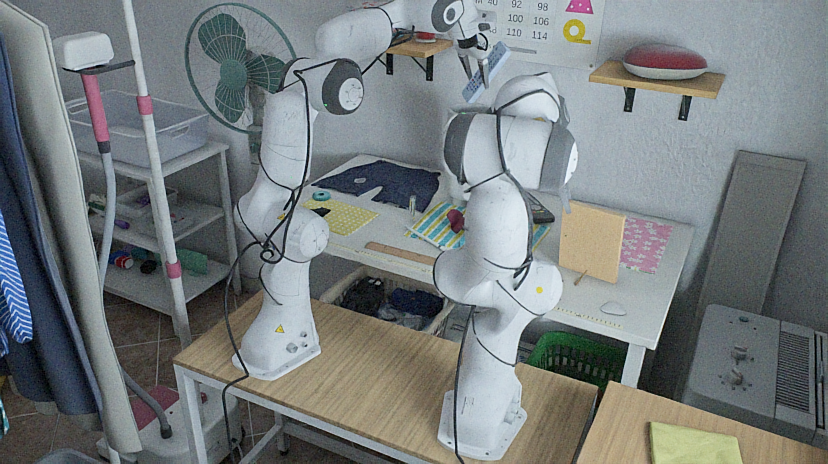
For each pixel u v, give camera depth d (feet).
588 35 6.171
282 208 4.839
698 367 5.017
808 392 4.822
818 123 5.594
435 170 7.491
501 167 3.447
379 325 5.727
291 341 5.188
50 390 5.218
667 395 7.350
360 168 7.444
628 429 4.248
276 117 4.589
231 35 6.686
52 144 4.174
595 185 6.742
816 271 6.084
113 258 9.872
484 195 3.517
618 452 4.074
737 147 5.966
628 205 6.665
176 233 8.674
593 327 4.948
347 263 8.832
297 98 4.613
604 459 4.022
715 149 6.060
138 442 5.480
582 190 6.831
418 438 4.573
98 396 4.969
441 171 7.468
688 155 6.193
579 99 6.460
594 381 7.158
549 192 7.016
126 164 8.151
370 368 5.219
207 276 9.545
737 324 5.521
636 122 6.293
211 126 8.983
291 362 5.219
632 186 6.566
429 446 4.511
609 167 6.597
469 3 5.552
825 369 5.050
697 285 6.668
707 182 6.212
